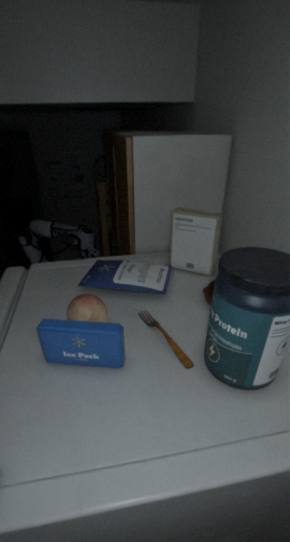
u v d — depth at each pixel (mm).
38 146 3209
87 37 928
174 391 456
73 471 353
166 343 555
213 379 476
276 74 614
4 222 4779
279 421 407
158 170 816
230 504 377
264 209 716
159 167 812
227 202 908
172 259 814
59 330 462
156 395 450
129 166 797
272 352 405
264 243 733
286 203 631
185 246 774
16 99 982
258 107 691
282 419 410
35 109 1440
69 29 909
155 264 777
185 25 957
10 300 706
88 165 3415
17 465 359
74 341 469
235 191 850
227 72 815
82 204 3651
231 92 806
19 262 4813
